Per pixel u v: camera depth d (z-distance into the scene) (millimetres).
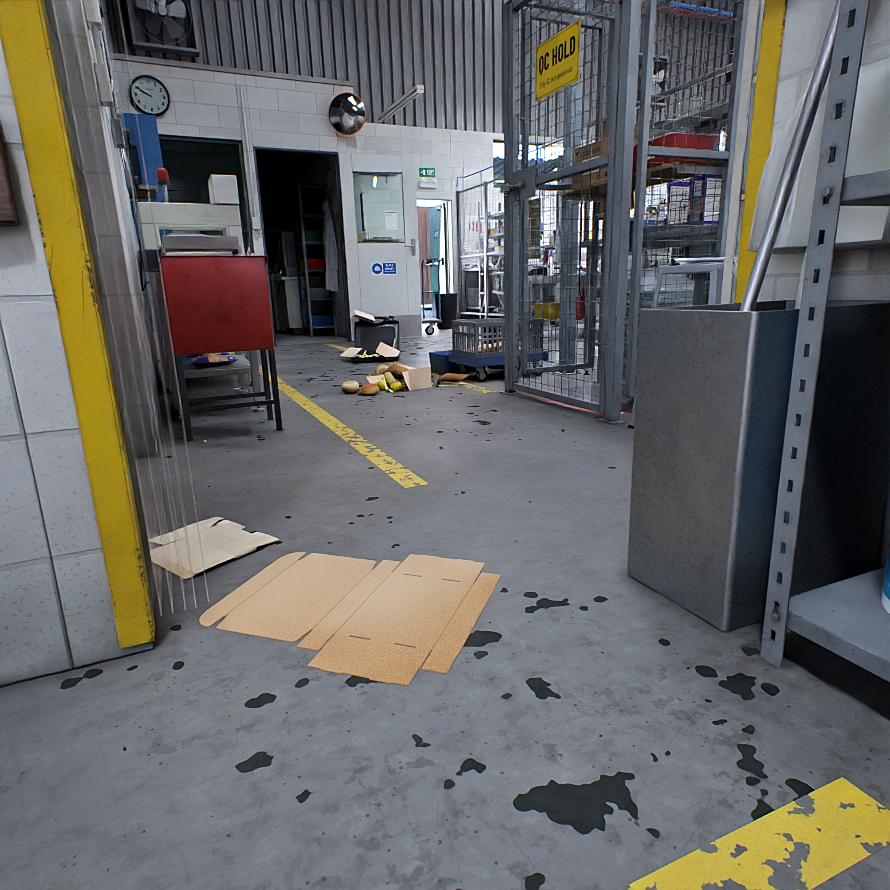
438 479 1980
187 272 2455
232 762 819
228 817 735
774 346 969
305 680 983
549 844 687
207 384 4189
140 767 817
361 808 740
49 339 917
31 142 856
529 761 804
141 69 5889
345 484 1958
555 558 1388
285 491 1908
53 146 867
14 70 833
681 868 656
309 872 663
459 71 10604
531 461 2149
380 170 6878
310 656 1046
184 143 8601
